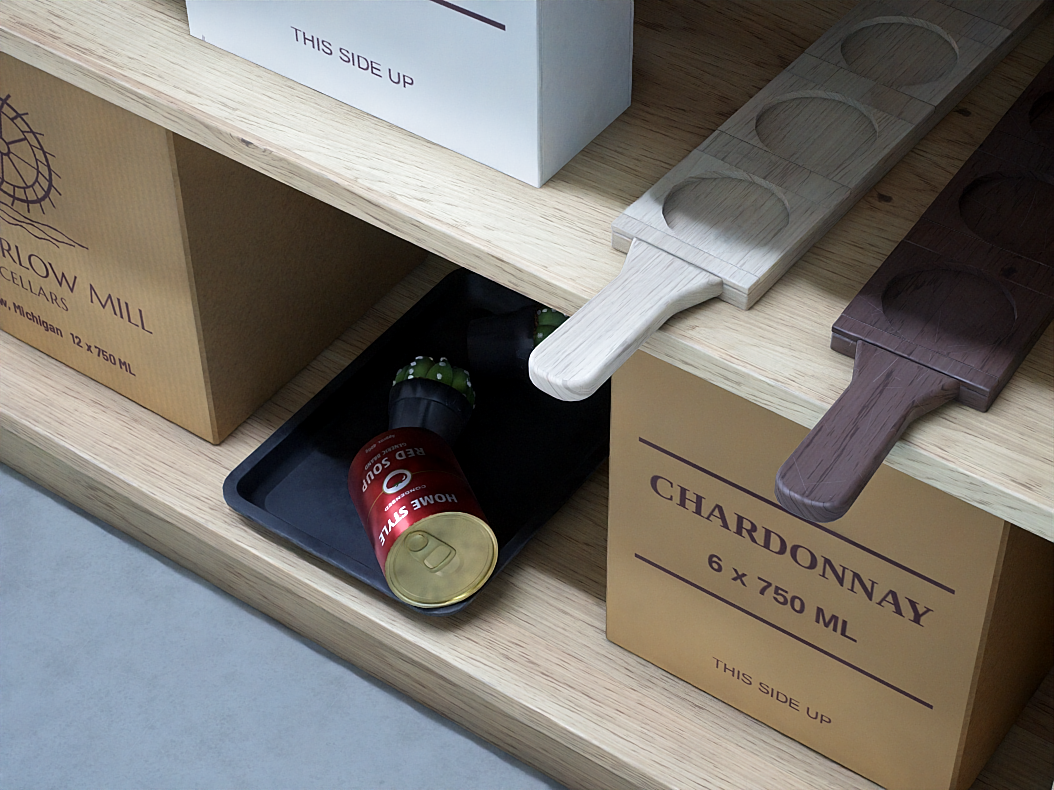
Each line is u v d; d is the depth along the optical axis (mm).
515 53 1246
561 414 1730
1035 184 1280
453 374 1688
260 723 1676
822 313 1224
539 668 1558
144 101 1379
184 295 1611
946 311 1205
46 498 1843
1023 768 1493
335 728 1672
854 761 1482
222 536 1652
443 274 1854
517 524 1648
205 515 1665
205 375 1662
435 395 1663
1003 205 1267
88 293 1691
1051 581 1425
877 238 1268
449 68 1286
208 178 1561
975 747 1440
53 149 1600
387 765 1647
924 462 1152
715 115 1351
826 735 1484
